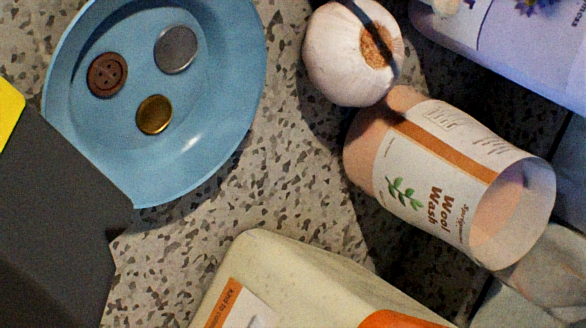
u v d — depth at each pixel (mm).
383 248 750
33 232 66
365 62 613
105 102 573
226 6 577
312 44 613
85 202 72
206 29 590
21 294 64
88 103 567
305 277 621
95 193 74
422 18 665
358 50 610
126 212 76
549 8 603
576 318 680
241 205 661
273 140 657
